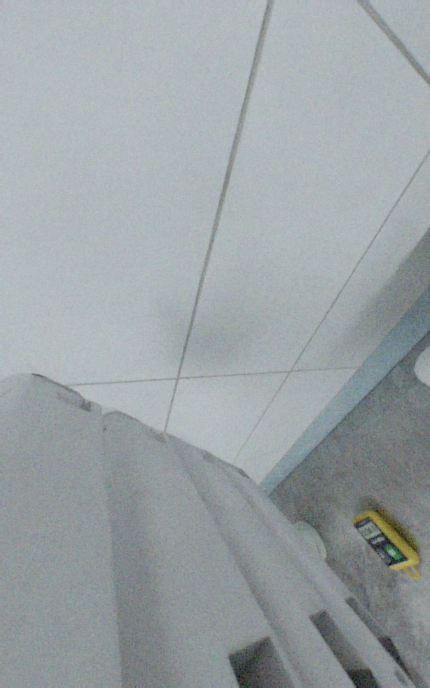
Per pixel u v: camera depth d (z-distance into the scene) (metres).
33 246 0.090
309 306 0.173
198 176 0.095
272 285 0.147
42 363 0.123
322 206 0.125
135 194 0.092
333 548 0.396
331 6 0.078
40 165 0.077
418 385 0.291
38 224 0.087
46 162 0.077
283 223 0.123
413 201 0.145
